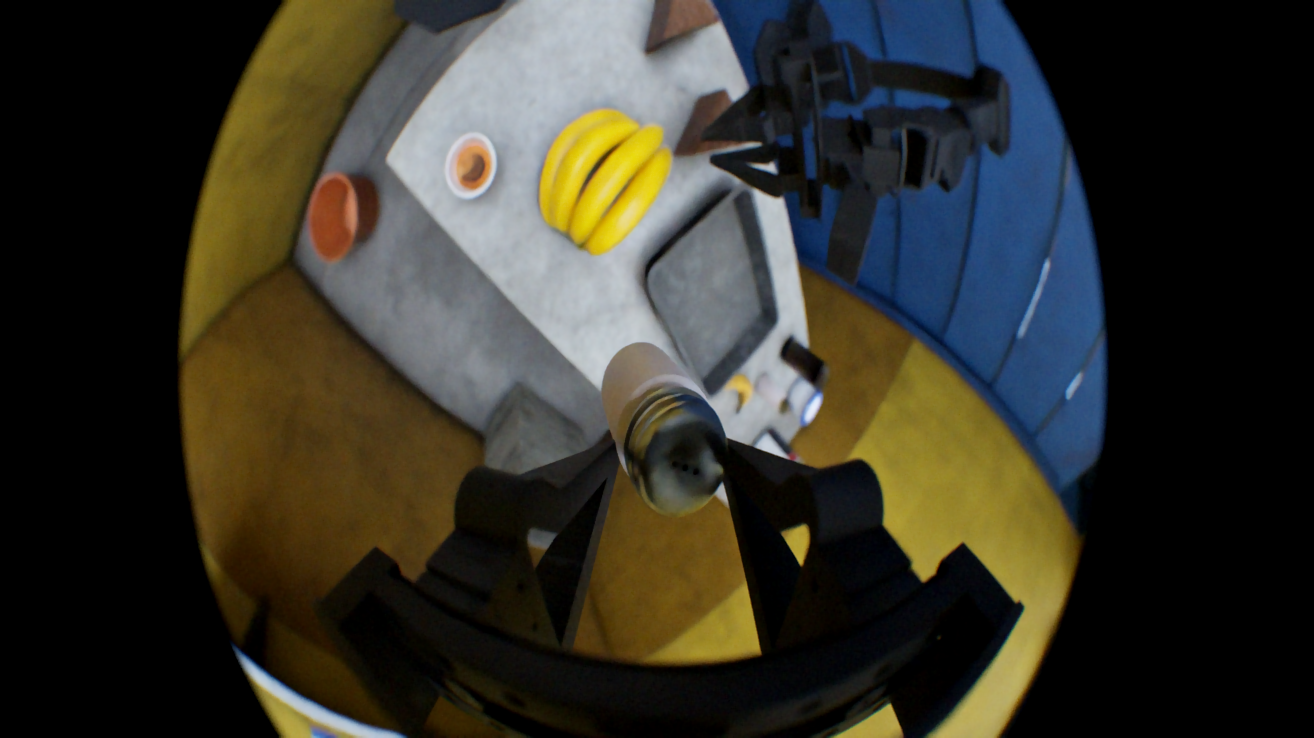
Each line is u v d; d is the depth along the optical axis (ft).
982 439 1.458
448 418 3.848
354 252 2.164
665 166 1.005
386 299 2.722
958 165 0.298
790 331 2.286
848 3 0.914
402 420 2.861
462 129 0.748
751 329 1.948
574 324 1.380
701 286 1.612
